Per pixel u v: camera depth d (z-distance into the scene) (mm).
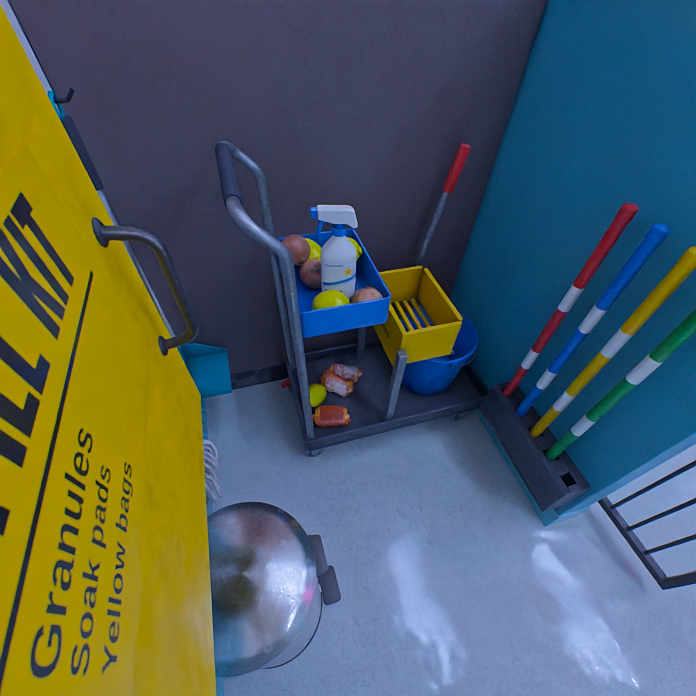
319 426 1211
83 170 269
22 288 169
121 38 650
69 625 153
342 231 745
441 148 971
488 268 1198
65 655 147
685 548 1159
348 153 912
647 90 654
